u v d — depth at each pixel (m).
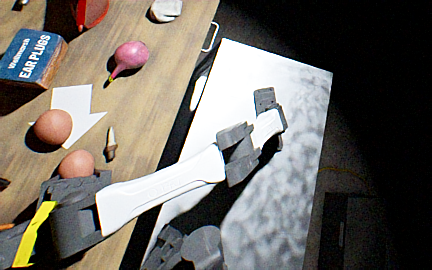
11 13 0.713
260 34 1.941
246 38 1.882
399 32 2.641
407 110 2.386
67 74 0.730
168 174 0.512
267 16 2.011
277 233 0.896
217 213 0.834
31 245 0.452
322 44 2.169
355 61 2.276
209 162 0.537
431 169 2.313
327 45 2.189
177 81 0.850
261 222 0.884
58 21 0.755
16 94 0.673
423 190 2.207
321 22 2.230
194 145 0.860
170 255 0.516
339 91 2.112
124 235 0.688
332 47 2.207
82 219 0.458
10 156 0.637
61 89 0.714
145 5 0.872
